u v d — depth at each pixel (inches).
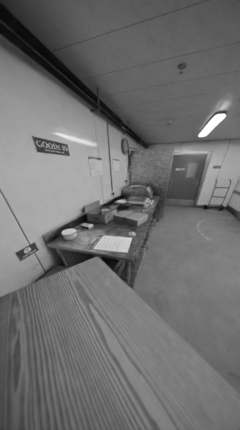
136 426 10.02
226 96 53.31
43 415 10.51
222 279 61.19
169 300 51.72
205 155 145.02
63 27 26.78
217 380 12.15
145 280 61.12
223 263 71.44
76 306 18.86
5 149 27.17
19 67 27.25
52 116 36.01
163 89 48.12
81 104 45.67
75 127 44.69
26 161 31.43
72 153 45.26
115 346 14.56
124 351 14.15
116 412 10.61
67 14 24.55
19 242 32.86
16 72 26.90
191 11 24.30
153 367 12.99
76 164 48.00
